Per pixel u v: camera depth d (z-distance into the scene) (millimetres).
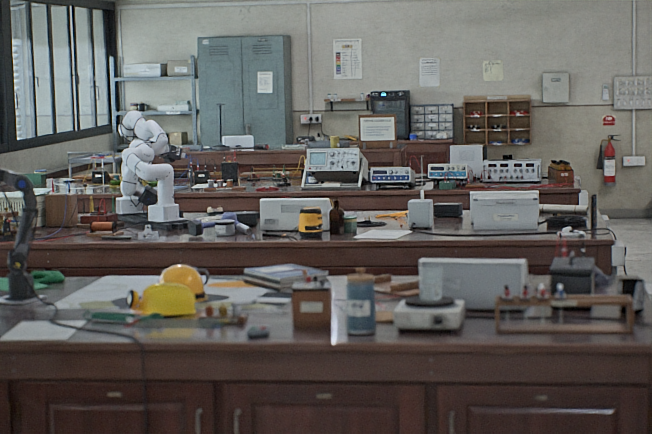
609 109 14354
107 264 6513
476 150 9340
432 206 6776
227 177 9624
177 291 4557
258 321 4415
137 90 15005
